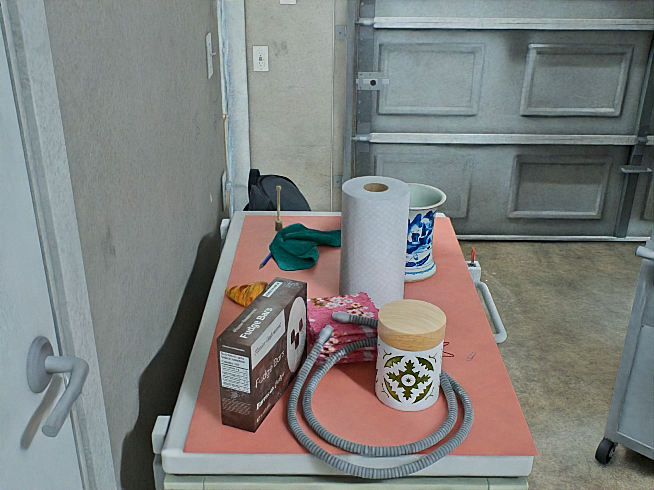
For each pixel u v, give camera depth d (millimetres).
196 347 1269
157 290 1430
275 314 1076
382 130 3536
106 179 1090
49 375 844
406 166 3615
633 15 3308
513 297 3221
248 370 1019
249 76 3431
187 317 1746
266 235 1689
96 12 1037
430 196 1496
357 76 3375
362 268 1336
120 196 1166
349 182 1352
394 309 1115
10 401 765
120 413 1179
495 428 1082
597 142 3513
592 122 3521
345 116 3411
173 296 1582
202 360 1233
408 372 1084
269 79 3437
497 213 3725
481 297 3217
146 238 1338
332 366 1219
